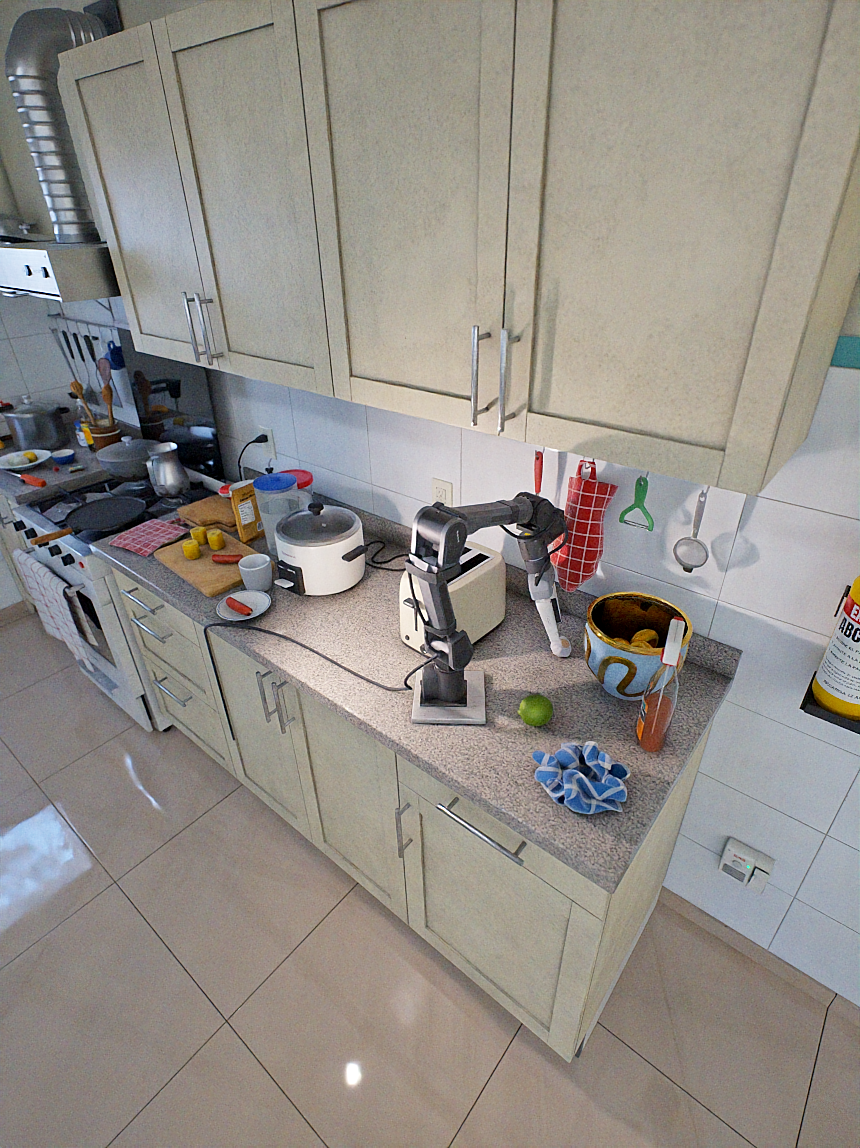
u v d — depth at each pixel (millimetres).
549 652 1431
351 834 1671
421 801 1321
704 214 766
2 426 2863
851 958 1473
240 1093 1441
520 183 889
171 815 2107
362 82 992
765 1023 1546
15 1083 1465
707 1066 1471
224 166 1276
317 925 1777
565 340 953
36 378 2908
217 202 1336
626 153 793
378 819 1519
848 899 1410
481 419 1112
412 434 1684
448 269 1035
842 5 610
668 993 1608
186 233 1438
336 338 1264
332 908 1818
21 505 2417
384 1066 1482
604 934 1145
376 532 1937
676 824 1535
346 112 1034
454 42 873
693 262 796
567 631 1500
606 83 775
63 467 2523
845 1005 1534
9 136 2434
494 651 1437
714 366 831
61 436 2740
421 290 1088
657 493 1295
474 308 1034
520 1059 1489
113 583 2055
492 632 1501
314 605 1616
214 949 1723
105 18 1759
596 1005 1427
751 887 1533
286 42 1044
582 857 981
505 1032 1538
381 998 1609
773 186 710
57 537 1939
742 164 720
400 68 941
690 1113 1396
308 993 1622
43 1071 1484
